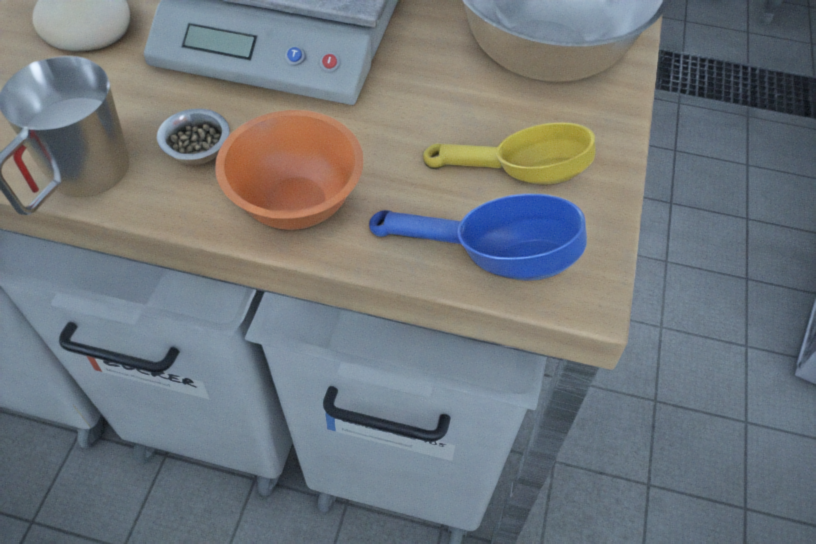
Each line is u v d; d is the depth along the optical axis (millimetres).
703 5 2578
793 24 2532
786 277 1948
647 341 1833
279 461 1480
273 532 1560
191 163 896
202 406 1283
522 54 922
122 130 943
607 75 1020
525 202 820
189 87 989
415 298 819
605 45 896
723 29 2508
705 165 2162
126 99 974
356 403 1111
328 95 957
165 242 856
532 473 1158
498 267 783
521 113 975
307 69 955
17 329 1236
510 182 909
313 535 1558
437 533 1566
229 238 853
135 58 1019
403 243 854
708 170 2151
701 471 1652
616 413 1725
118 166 881
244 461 1469
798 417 1729
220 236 854
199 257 863
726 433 1703
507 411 1008
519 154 917
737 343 1835
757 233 2027
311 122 876
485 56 1036
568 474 1643
